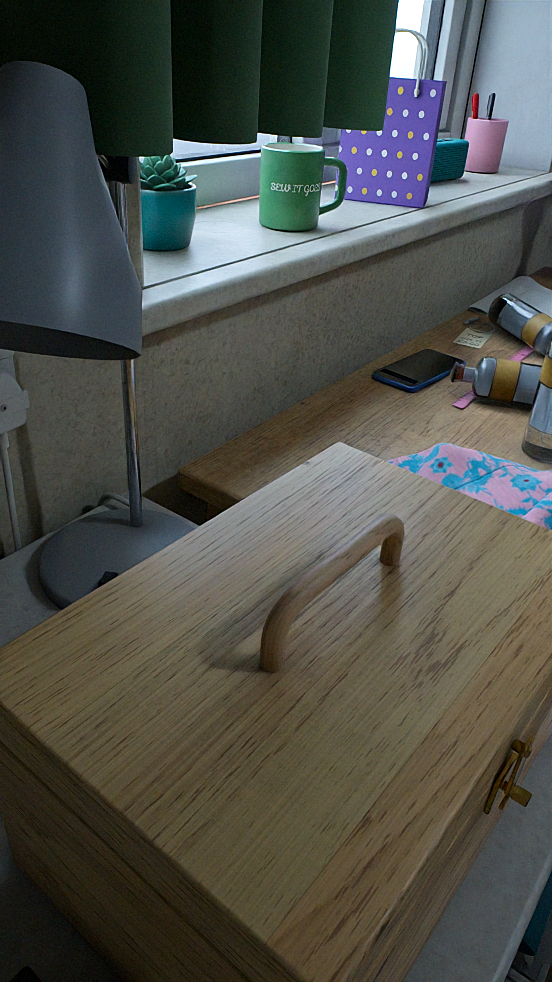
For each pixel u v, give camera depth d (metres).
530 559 0.423
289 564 0.407
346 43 0.559
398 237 0.983
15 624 0.577
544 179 1.420
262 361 0.908
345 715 0.318
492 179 1.383
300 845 0.266
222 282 0.724
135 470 0.632
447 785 0.291
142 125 0.405
